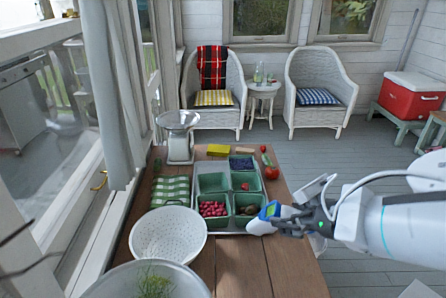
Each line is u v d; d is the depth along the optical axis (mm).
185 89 2873
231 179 1096
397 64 3137
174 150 1223
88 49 640
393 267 1653
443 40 2719
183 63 3227
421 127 2763
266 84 3003
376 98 3487
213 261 818
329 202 507
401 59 3228
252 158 1191
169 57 2321
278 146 2907
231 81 3142
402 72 2999
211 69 3116
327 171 2509
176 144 1208
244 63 3234
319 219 499
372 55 3200
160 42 2246
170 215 886
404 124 2734
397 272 1624
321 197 488
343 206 439
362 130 3200
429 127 2579
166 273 570
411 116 2766
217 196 984
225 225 915
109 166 789
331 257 1719
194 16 2959
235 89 3123
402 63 3253
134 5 1102
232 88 3165
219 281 762
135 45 1159
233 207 920
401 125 2786
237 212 983
